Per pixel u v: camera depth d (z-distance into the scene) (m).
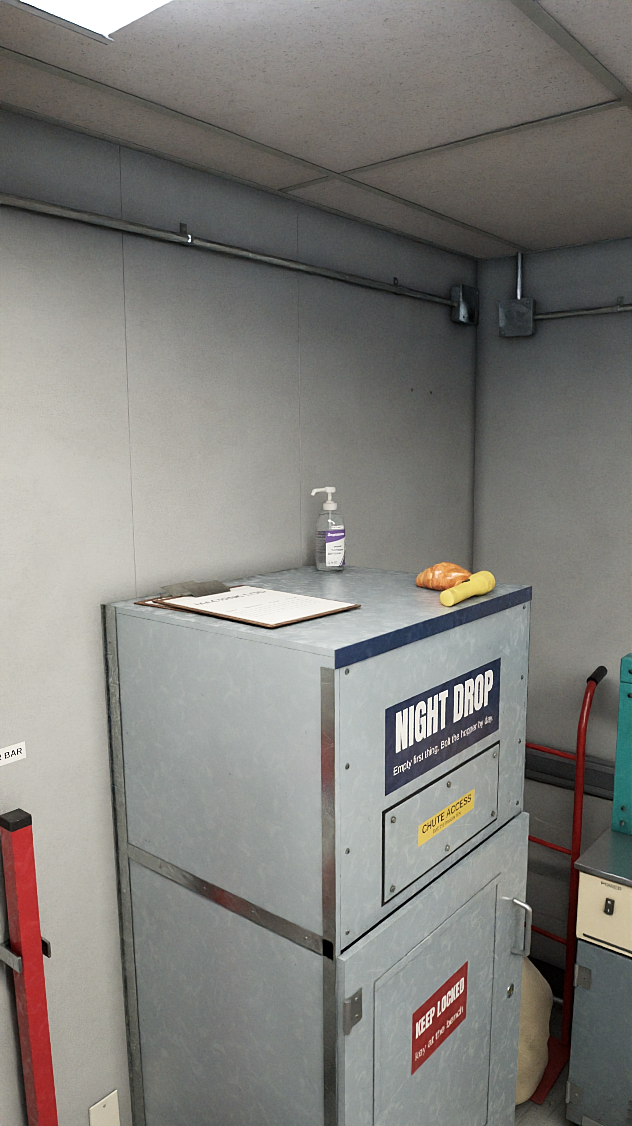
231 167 1.626
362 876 1.308
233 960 1.435
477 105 1.329
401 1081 1.441
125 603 1.552
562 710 2.511
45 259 1.389
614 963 1.913
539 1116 2.146
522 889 1.774
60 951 1.541
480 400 2.559
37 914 1.412
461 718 1.514
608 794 2.423
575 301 2.327
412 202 1.883
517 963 1.794
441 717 1.456
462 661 1.498
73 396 1.459
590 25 1.056
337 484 2.069
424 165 1.624
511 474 2.523
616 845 2.015
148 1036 1.643
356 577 1.821
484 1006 1.682
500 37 1.097
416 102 1.316
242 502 1.814
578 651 2.454
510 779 1.707
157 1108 1.659
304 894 1.299
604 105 1.317
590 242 2.257
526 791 2.624
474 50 1.135
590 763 2.449
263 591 1.611
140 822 1.561
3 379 1.352
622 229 2.123
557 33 1.075
